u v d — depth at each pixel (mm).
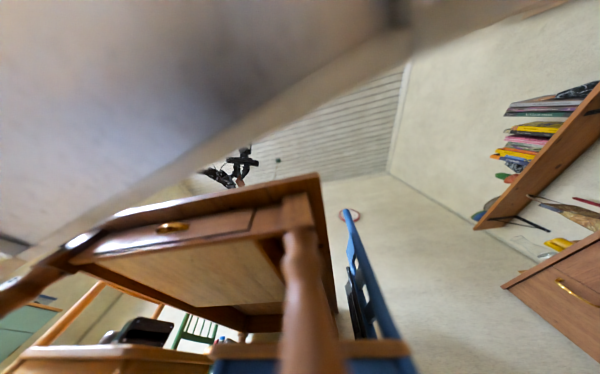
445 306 979
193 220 389
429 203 1794
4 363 1038
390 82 1837
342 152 2425
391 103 1984
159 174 217
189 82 173
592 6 697
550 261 729
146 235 379
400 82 1836
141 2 136
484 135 1197
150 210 398
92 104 188
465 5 91
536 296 814
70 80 173
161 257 353
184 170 213
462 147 1374
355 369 231
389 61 137
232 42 152
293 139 2296
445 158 1556
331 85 149
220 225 337
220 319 856
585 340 685
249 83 173
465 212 1479
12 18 142
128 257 356
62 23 144
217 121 200
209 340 910
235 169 613
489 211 1105
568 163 840
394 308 1032
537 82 893
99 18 142
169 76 170
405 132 2024
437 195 1751
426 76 1559
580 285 665
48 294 1258
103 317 1510
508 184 1121
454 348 824
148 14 140
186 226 361
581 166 814
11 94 182
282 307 983
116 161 239
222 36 149
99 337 1344
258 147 2380
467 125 1296
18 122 202
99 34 149
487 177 1239
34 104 189
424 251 1318
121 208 264
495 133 1129
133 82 173
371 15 140
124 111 193
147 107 190
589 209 819
